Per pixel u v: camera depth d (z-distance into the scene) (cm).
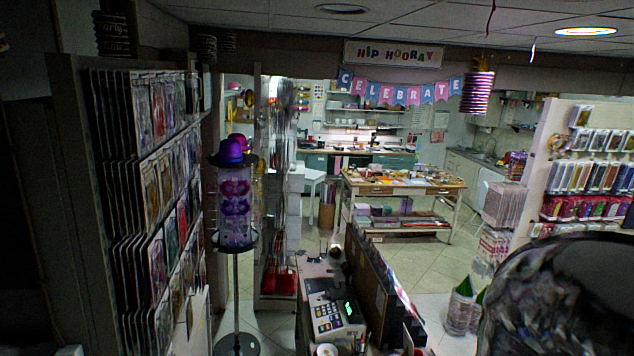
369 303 183.0
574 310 29.7
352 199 423.5
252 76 587.6
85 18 292.9
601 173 260.4
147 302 109.7
